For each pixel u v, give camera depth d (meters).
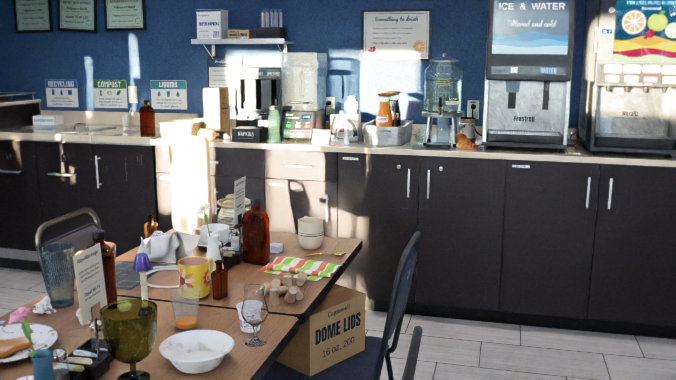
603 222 3.190
